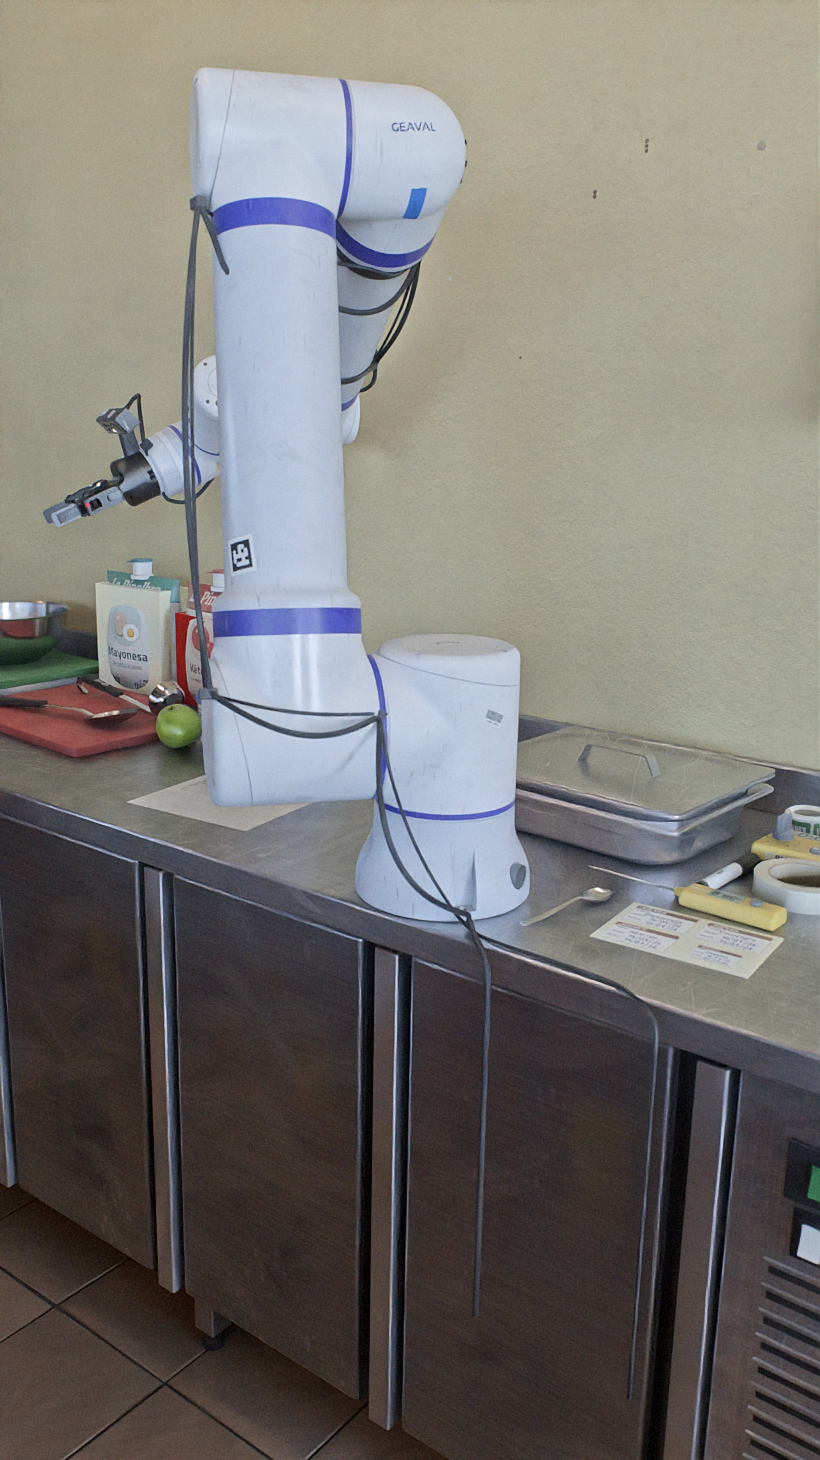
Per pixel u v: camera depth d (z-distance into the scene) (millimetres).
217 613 1283
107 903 1695
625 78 1681
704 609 1753
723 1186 1182
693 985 1193
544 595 1910
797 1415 1174
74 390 2496
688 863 1520
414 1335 1479
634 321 1738
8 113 2464
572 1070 1262
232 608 1261
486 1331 1405
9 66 2437
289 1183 1569
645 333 1731
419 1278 1456
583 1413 1338
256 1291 1652
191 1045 1639
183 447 1222
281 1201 1585
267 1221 1610
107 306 2392
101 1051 1769
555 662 1920
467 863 1335
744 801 1560
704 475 1716
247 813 1669
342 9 1938
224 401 1271
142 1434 1716
